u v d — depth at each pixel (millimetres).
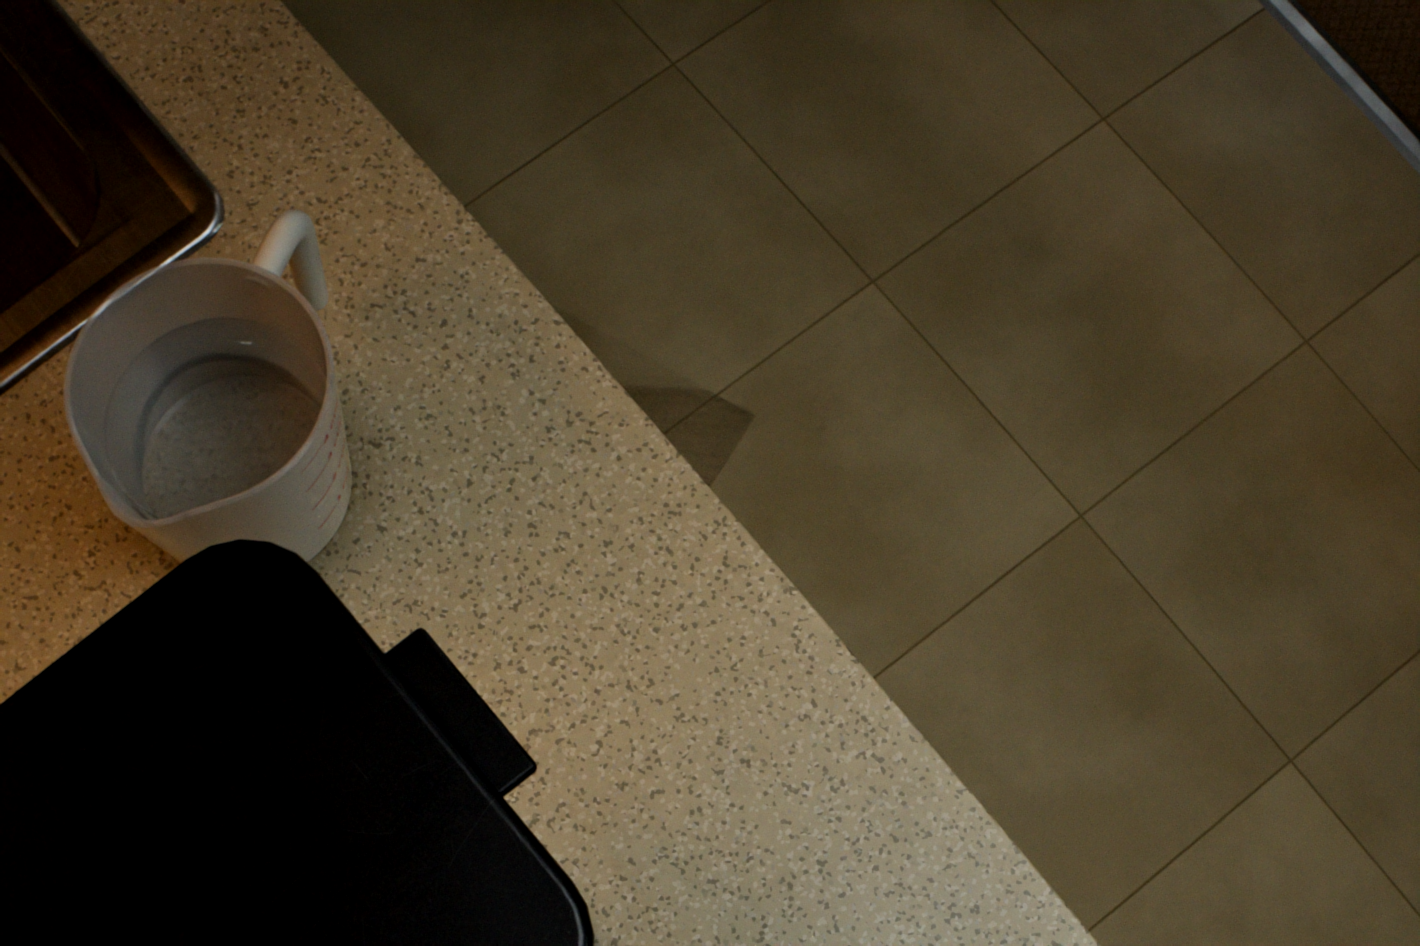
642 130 2003
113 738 647
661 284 1983
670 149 2003
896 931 998
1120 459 2000
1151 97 2055
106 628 651
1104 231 2031
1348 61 2080
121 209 1009
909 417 1987
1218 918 1950
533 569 1005
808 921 995
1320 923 1958
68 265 1003
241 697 652
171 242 1007
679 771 999
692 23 2023
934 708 1952
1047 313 2013
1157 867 1951
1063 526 1986
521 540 1006
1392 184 2067
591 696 1000
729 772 1001
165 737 648
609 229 1986
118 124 1014
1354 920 1962
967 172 2026
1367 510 2016
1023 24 2054
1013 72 2045
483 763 661
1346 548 2009
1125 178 2040
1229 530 2001
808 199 2008
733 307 1986
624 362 1970
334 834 649
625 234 1987
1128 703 1969
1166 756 1966
